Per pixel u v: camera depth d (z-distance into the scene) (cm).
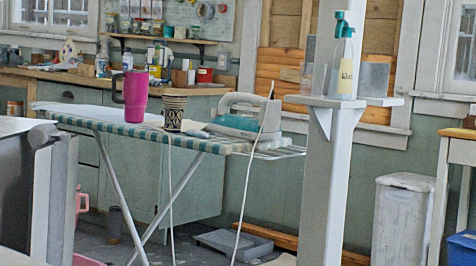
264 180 411.6
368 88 198.0
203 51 433.8
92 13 491.0
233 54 419.9
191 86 403.5
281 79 397.6
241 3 414.0
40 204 197.2
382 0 365.9
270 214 410.4
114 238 387.2
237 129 212.1
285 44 404.1
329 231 195.4
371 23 370.4
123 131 222.4
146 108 384.5
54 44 518.6
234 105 415.7
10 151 198.2
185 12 438.2
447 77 344.8
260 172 413.0
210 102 406.7
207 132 224.1
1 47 446.0
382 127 357.9
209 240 385.9
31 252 194.4
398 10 356.5
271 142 217.1
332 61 190.5
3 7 554.9
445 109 341.0
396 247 325.2
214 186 421.1
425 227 319.0
